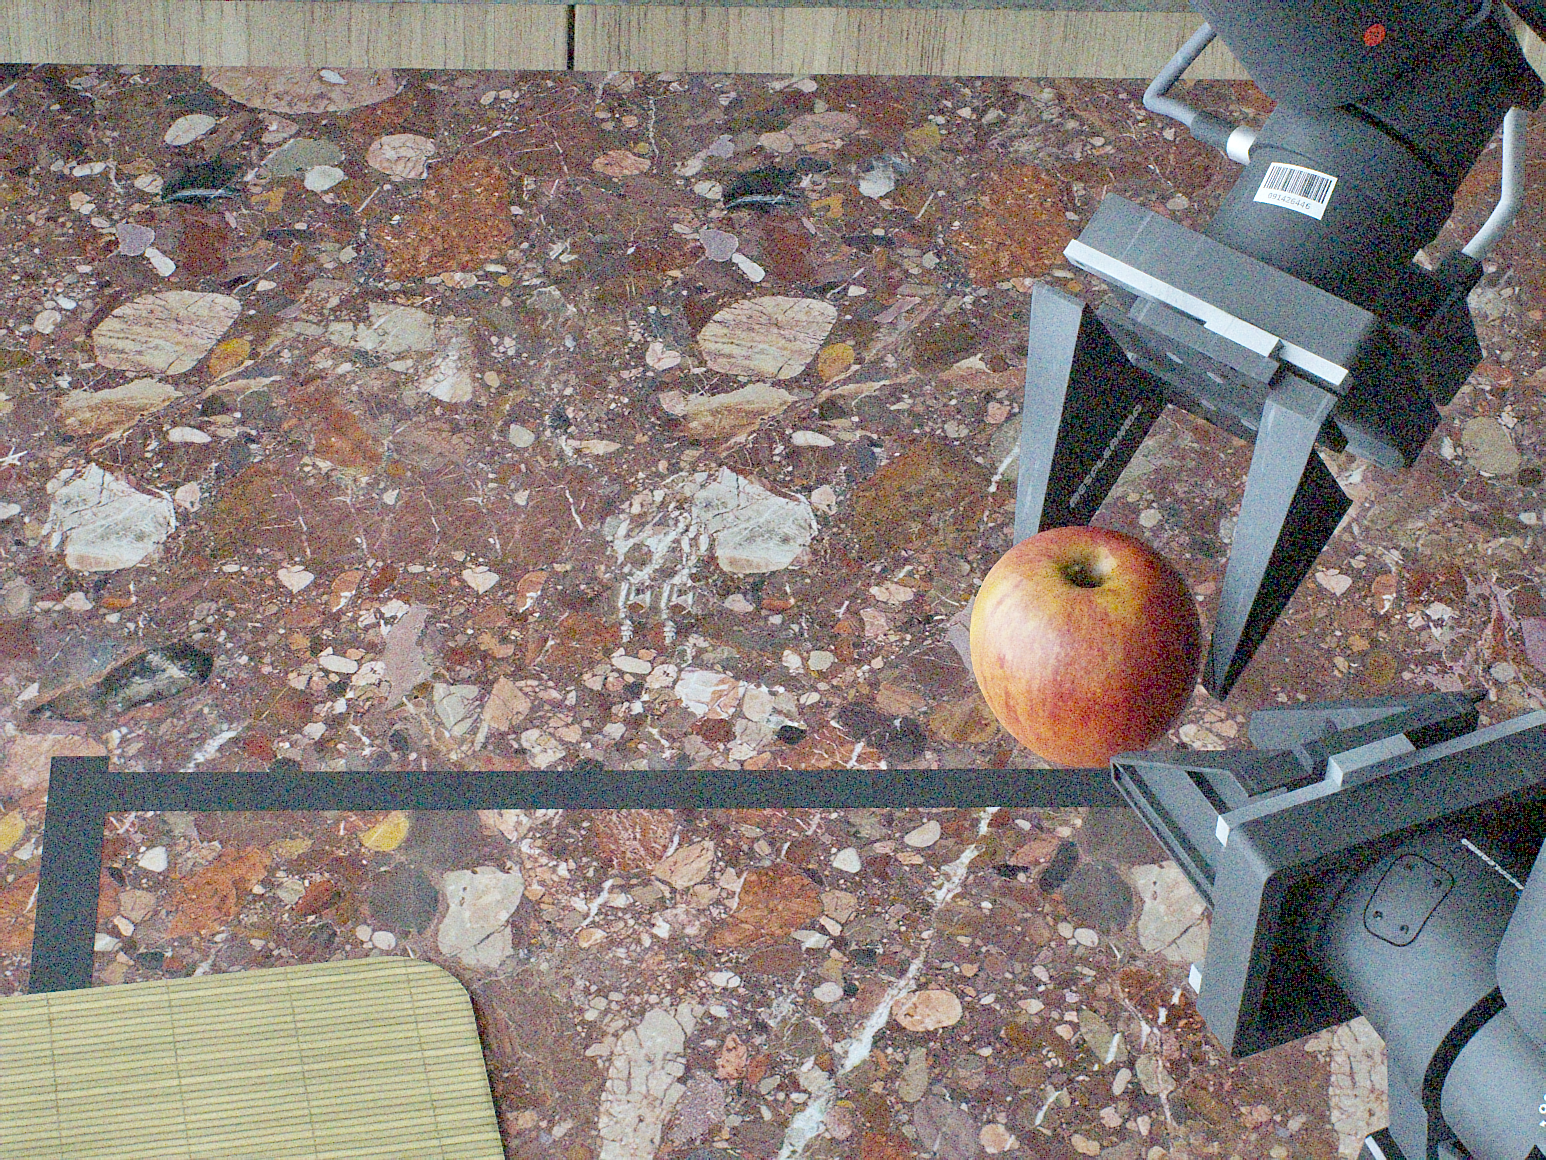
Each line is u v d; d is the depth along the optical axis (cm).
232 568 151.7
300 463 157.1
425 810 141.4
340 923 136.6
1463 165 115.2
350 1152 127.8
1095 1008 135.3
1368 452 115.4
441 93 179.5
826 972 136.0
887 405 162.4
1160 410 120.6
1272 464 111.5
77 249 168.1
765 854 140.6
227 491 155.5
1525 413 164.3
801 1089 131.6
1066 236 173.0
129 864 138.4
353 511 154.9
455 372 162.6
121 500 154.6
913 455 159.7
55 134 175.1
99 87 178.3
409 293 166.9
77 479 155.5
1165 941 138.1
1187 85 183.6
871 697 147.7
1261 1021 103.4
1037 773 144.7
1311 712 108.9
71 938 135.3
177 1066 130.4
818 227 172.5
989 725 146.8
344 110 177.9
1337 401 110.2
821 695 147.6
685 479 157.7
